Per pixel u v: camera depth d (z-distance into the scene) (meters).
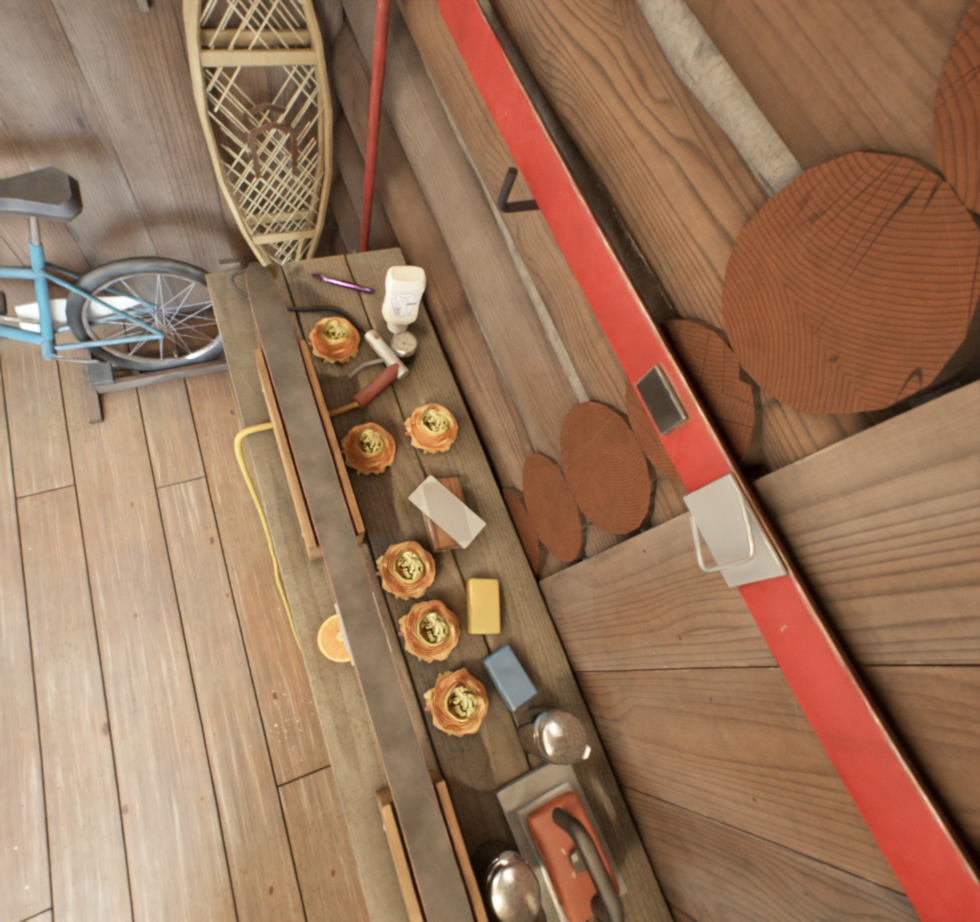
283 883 1.348
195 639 1.519
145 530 1.604
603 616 0.730
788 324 0.383
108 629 1.489
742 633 0.499
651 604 0.620
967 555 0.320
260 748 1.447
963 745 0.350
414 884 0.636
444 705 0.782
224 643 1.528
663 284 0.507
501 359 0.841
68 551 1.545
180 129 1.322
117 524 1.597
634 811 0.786
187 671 1.485
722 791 0.585
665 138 0.467
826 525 0.394
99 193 1.404
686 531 0.535
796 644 0.411
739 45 0.392
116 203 1.444
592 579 0.733
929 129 0.296
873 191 0.318
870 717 0.372
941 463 0.320
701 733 0.593
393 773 0.663
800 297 0.371
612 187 0.533
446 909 0.621
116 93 1.210
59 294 1.656
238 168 1.465
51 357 1.496
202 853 1.342
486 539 0.909
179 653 1.498
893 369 0.330
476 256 0.843
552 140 0.544
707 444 0.444
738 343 0.425
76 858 1.298
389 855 0.717
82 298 1.401
